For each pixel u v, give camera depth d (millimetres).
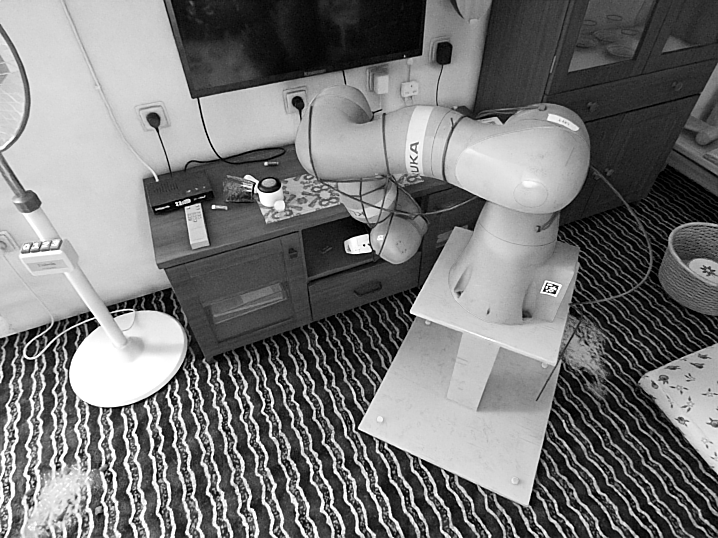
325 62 1346
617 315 1699
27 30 1099
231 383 1521
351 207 1084
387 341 1632
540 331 1004
